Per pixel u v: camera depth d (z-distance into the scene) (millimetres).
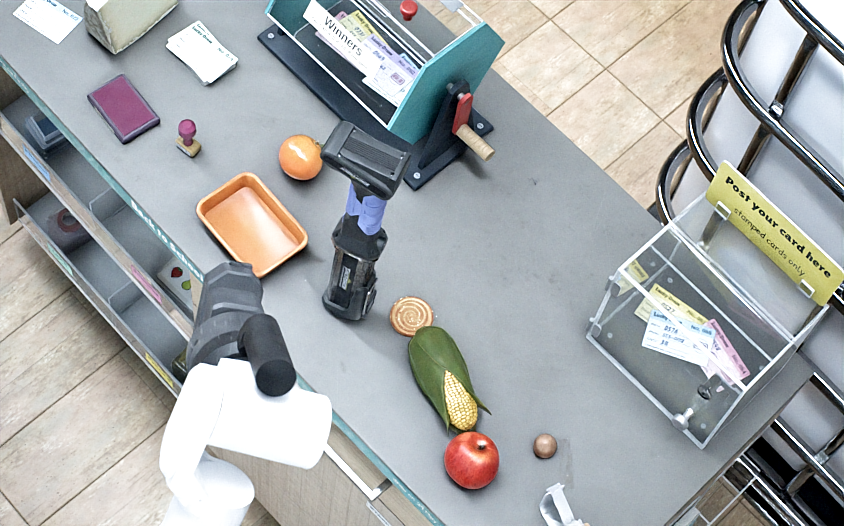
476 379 1952
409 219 2044
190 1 2169
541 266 2032
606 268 2040
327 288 1958
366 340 1961
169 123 2076
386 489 1992
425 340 1907
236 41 2145
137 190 2026
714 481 2045
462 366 1903
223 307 1405
